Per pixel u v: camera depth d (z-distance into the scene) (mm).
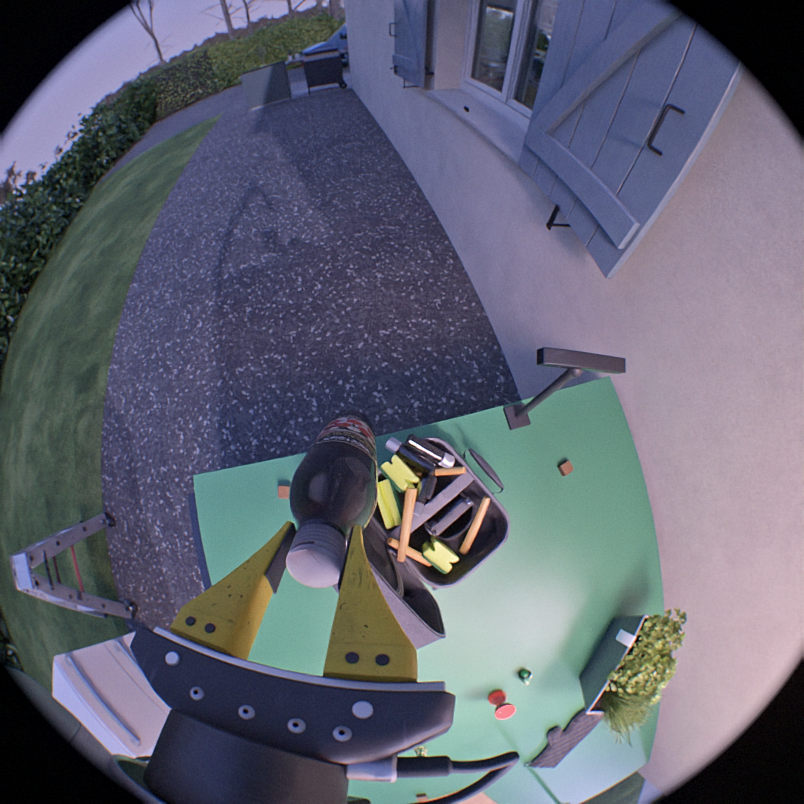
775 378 259
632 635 417
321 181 2272
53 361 1715
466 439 731
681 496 569
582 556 622
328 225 2031
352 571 111
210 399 1572
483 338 1691
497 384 1597
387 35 1318
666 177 321
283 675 64
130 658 675
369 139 2604
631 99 276
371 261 1888
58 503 1263
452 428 740
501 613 585
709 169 251
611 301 747
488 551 572
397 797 329
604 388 775
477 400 1568
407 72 1229
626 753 295
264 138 2822
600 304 801
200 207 2272
